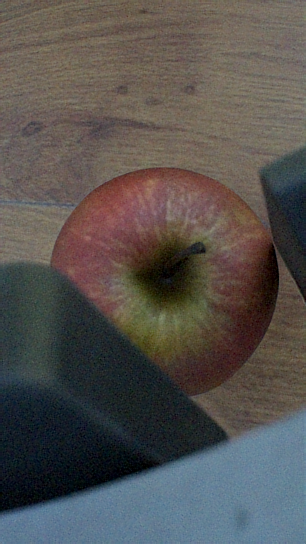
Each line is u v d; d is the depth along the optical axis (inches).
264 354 5.73
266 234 4.17
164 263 4.01
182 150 6.07
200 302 3.78
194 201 3.87
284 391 5.64
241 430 5.78
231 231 3.86
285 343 5.65
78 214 4.04
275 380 5.68
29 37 6.84
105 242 3.76
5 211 6.83
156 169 4.22
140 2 6.30
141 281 3.91
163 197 3.85
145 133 6.22
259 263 3.87
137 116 6.26
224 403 5.85
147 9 6.26
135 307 3.72
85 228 3.87
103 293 3.73
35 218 6.67
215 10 5.96
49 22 6.74
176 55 6.12
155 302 3.82
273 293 4.05
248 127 5.83
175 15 6.13
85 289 3.77
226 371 3.99
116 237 3.75
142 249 3.79
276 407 5.66
